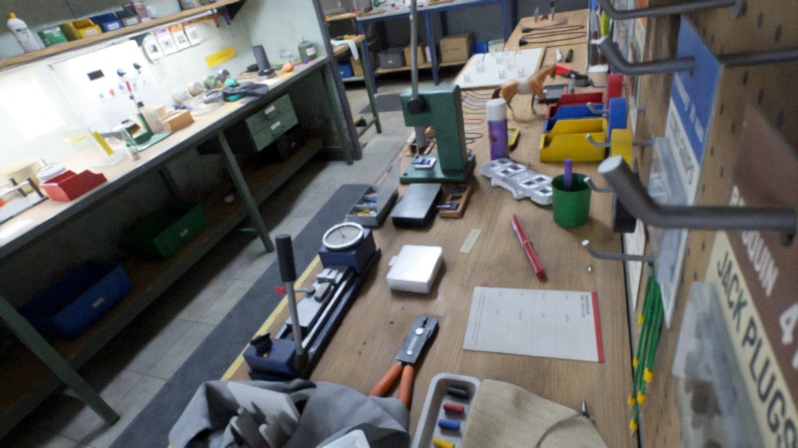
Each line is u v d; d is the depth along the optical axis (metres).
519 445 0.542
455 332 0.721
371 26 5.254
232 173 2.316
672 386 0.318
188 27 2.677
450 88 1.059
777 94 0.167
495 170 1.107
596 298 0.722
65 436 1.753
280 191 3.325
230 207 2.674
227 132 2.436
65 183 1.554
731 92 0.219
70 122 2.109
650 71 0.156
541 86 1.371
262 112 2.458
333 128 3.432
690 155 0.152
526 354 0.657
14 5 1.884
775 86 0.169
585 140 1.087
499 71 1.772
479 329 0.715
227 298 2.317
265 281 2.373
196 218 2.434
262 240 2.573
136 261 2.335
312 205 3.028
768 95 0.175
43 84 1.997
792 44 0.156
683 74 0.167
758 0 0.189
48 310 1.973
